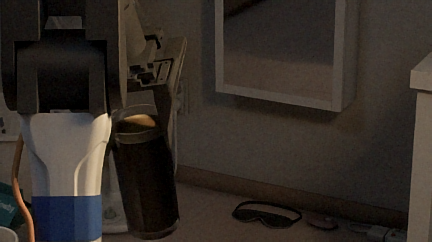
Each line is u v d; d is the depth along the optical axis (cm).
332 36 267.4
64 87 73.7
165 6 305.0
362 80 280.9
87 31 73.3
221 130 309.7
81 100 74.6
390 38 272.7
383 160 285.8
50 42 73.9
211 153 314.4
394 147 282.8
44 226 73.0
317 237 286.3
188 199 311.1
